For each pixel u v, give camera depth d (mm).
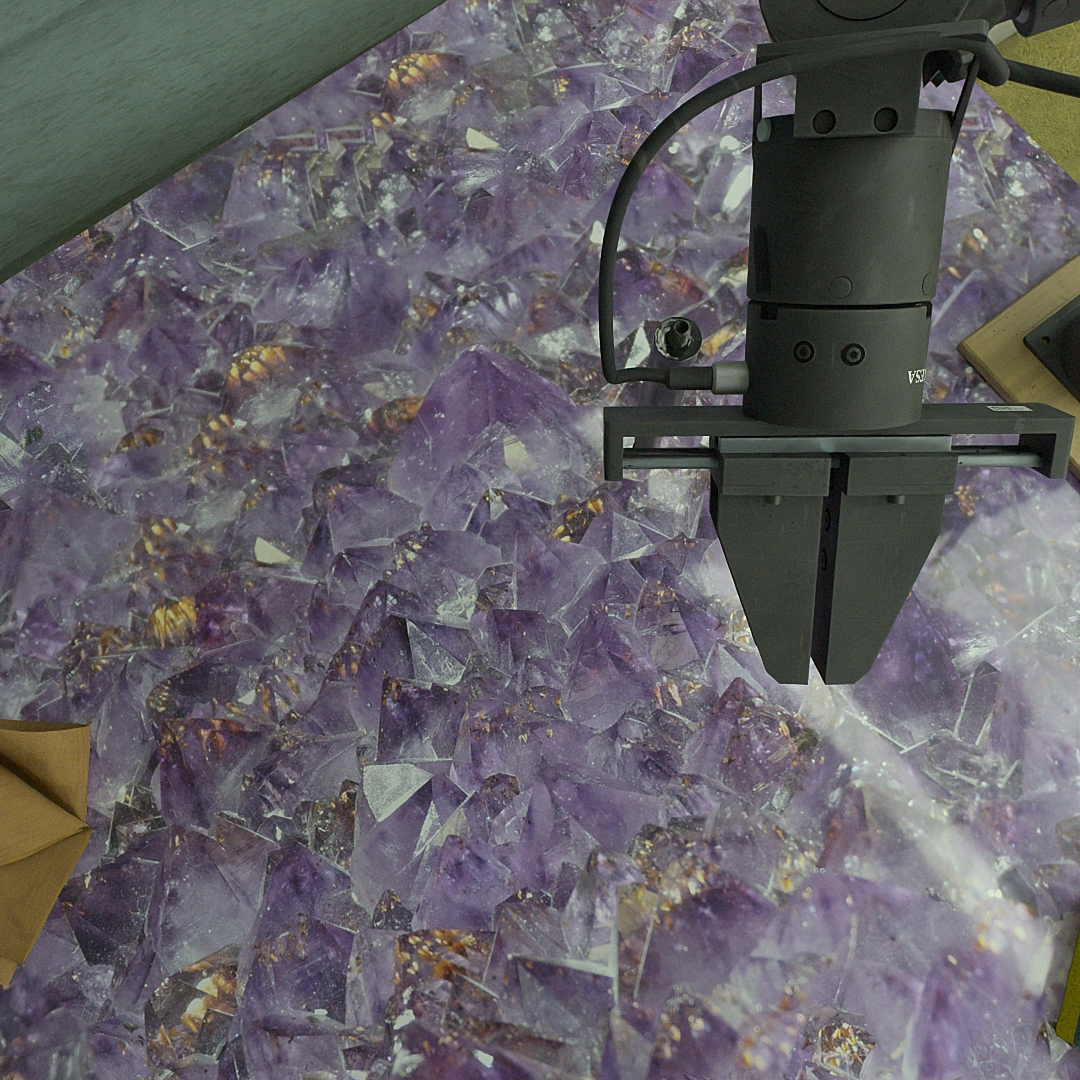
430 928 554
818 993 544
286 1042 541
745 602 338
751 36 688
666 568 600
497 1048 539
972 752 573
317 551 606
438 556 604
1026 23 277
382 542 606
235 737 580
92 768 577
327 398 629
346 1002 546
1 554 607
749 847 562
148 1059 540
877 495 317
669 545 604
